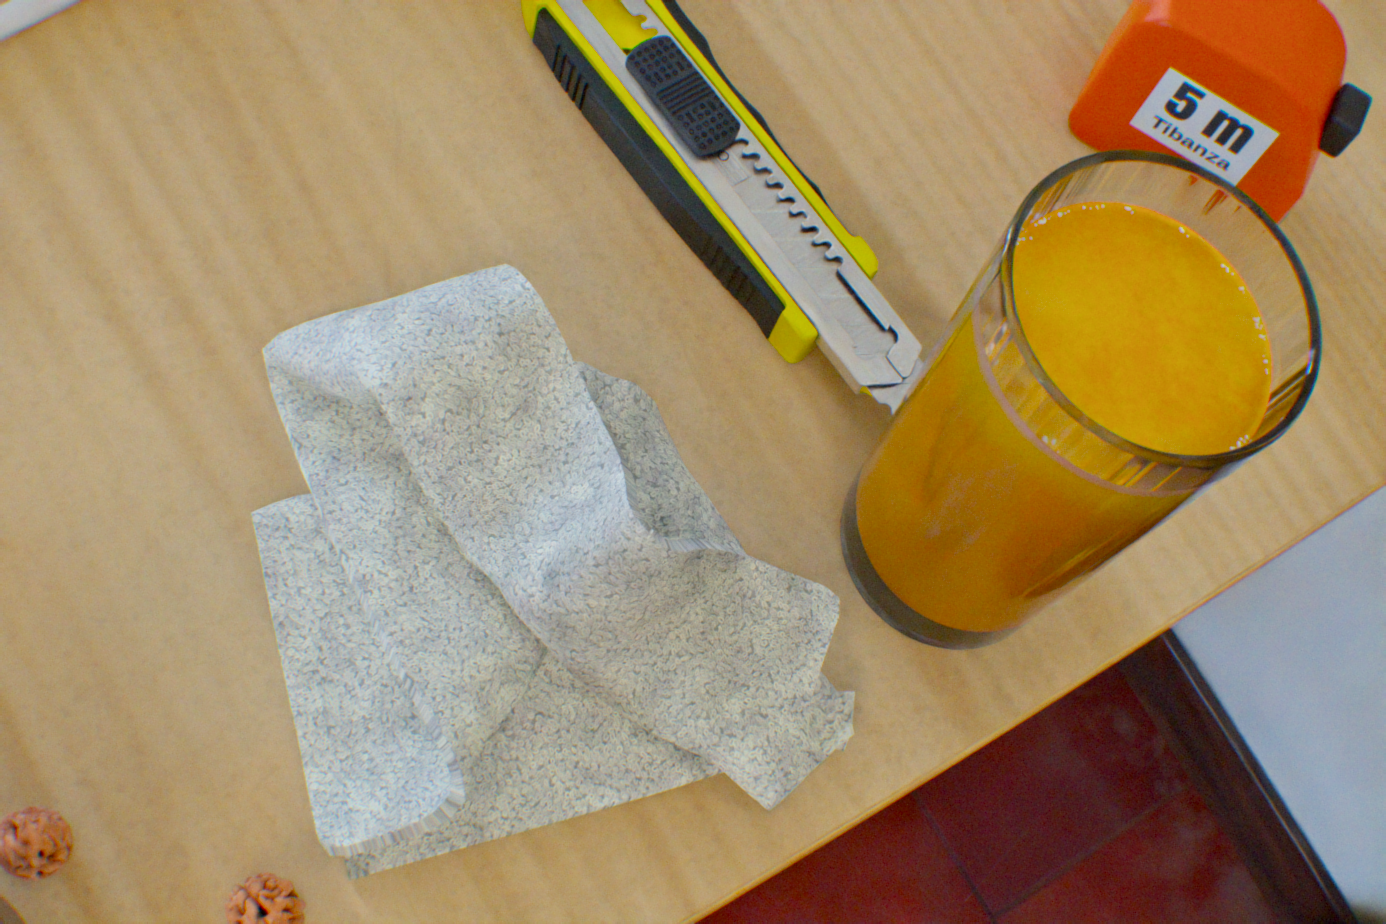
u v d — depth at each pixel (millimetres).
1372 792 1129
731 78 540
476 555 452
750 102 539
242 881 432
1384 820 1130
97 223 486
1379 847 1146
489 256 504
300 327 469
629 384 469
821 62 549
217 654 451
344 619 452
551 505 450
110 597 451
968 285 530
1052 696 489
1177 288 391
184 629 451
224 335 481
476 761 432
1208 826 1290
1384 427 540
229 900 421
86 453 463
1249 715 1216
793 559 489
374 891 437
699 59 520
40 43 503
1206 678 1244
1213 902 1270
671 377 501
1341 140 514
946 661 486
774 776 446
